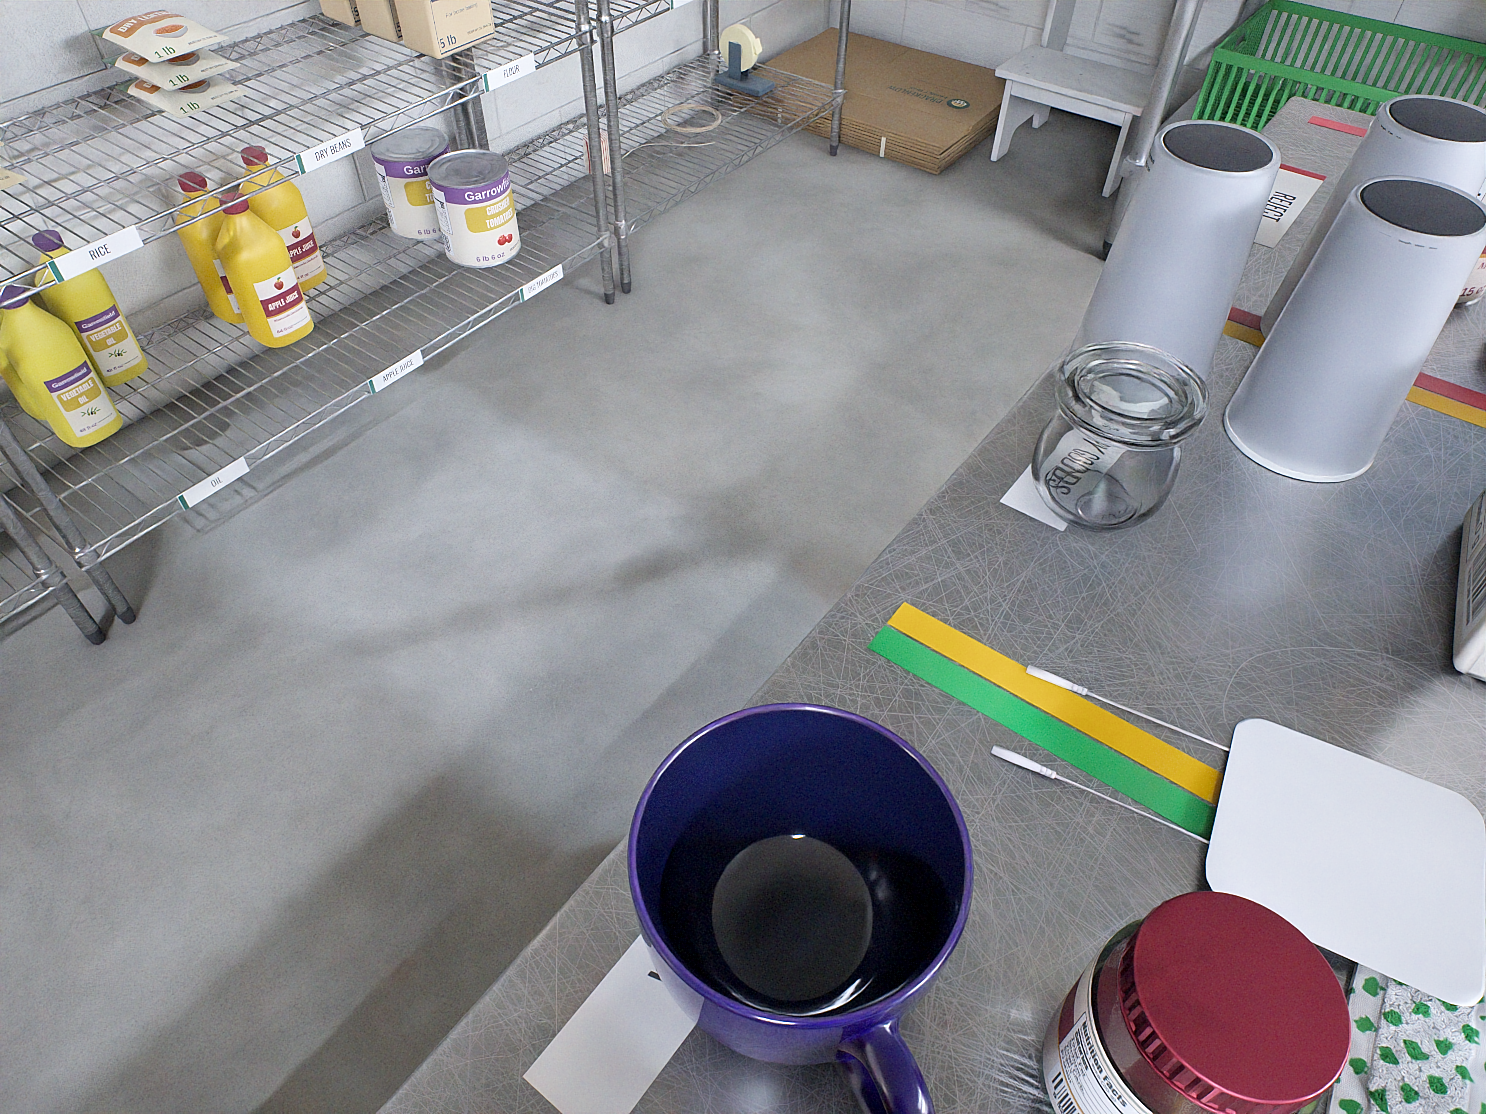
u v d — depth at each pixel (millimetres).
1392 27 2256
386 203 2104
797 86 2938
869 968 391
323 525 1808
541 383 2095
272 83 1911
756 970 394
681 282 2361
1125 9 2755
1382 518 581
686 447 1962
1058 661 509
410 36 1742
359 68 2041
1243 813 445
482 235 2014
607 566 1746
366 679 1579
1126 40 2799
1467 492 597
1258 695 496
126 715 1529
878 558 557
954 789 459
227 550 1764
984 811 451
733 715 385
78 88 1655
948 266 2420
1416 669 507
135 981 1261
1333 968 405
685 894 403
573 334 2215
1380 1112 366
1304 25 2527
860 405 2055
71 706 1539
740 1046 340
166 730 1512
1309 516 582
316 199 2097
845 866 419
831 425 2011
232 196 1712
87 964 1275
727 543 1787
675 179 2705
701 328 2235
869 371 2133
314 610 1673
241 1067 1194
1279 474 606
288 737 1505
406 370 1868
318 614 1667
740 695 1565
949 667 505
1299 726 483
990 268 2415
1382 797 452
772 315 2272
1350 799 451
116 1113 1160
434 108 2230
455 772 1467
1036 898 424
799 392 2082
